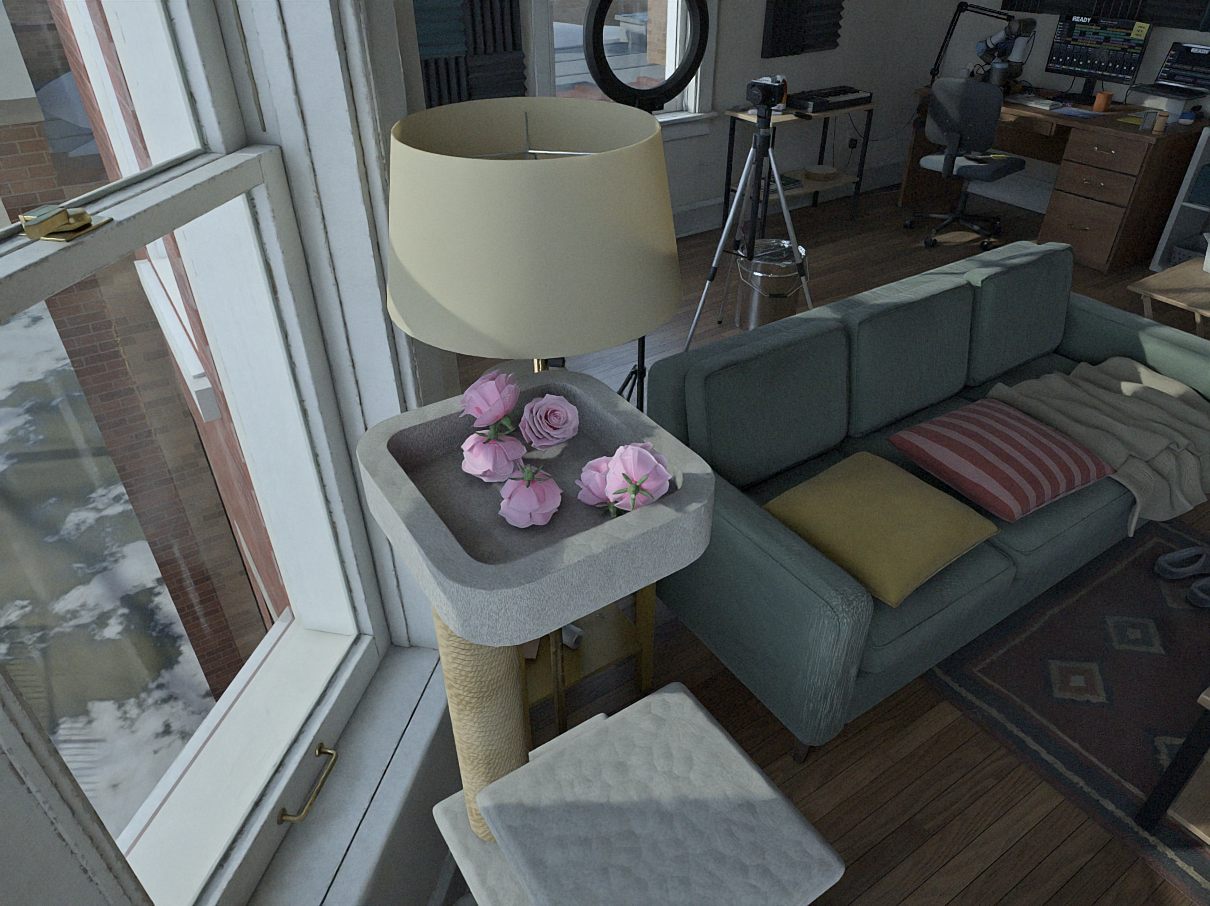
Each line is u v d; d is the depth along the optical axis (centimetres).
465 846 110.4
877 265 464.6
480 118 103.5
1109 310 273.8
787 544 176.0
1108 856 179.5
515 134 106.4
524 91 401.0
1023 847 181.3
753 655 190.5
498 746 98.7
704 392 199.5
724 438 204.8
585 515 78.5
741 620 190.1
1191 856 178.9
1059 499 215.7
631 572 71.2
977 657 225.6
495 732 97.2
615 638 209.5
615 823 80.4
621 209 84.4
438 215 83.1
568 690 217.5
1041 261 260.5
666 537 71.7
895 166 586.1
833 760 199.7
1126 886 174.1
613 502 76.8
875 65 529.7
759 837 79.1
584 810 81.5
